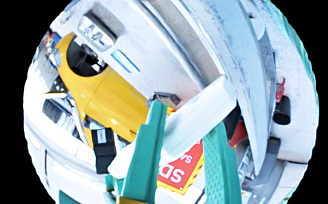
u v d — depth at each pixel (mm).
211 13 69
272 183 2547
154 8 177
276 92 1010
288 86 993
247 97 129
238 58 99
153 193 53
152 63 346
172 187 515
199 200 1667
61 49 1088
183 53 240
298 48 179
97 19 241
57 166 2786
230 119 239
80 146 4403
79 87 1389
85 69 1674
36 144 2255
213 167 82
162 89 467
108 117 1741
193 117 90
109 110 1723
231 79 119
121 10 201
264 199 2355
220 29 78
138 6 161
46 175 1527
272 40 735
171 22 195
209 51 182
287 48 662
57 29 2101
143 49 305
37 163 1565
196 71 275
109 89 1674
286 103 1073
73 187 2553
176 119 106
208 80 297
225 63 105
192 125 91
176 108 570
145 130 77
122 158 134
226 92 89
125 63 406
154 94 533
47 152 2582
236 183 67
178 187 517
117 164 130
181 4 127
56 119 3129
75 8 197
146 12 172
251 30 136
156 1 160
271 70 703
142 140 72
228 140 239
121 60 401
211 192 72
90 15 221
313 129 932
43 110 2713
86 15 212
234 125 236
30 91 2343
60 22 1322
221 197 61
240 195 61
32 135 2345
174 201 3988
